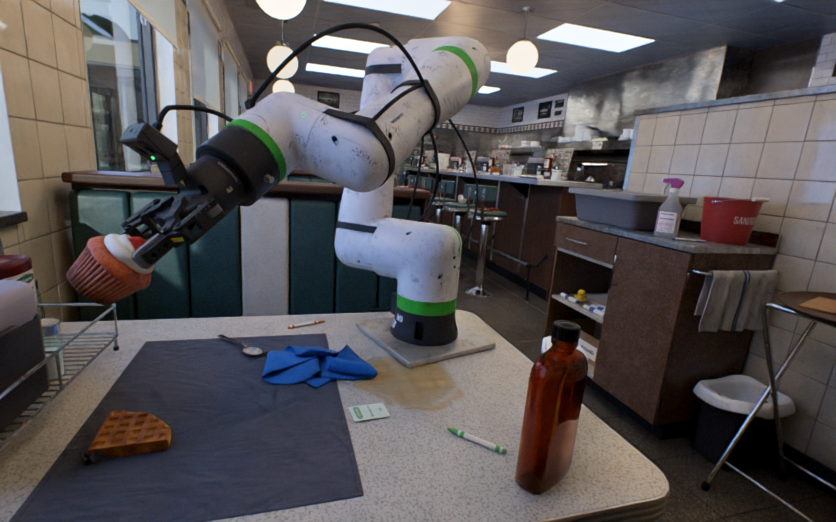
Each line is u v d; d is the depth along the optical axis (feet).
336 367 2.517
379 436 2.019
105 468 1.694
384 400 2.328
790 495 5.344
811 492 5.424
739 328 5.753
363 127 1.950
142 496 1.574
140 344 2.784
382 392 2.408
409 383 2.525
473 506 1.639
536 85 25.657
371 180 1.963
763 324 4.792
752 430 5.584
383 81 3.107
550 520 1.601
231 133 1.840
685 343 5.901
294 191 4.555
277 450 1.870
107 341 2.539
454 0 13.527
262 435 1.962
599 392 7.527
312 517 1.537
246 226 4.517
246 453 1.837
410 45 2.988
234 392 2.298
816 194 5.536
